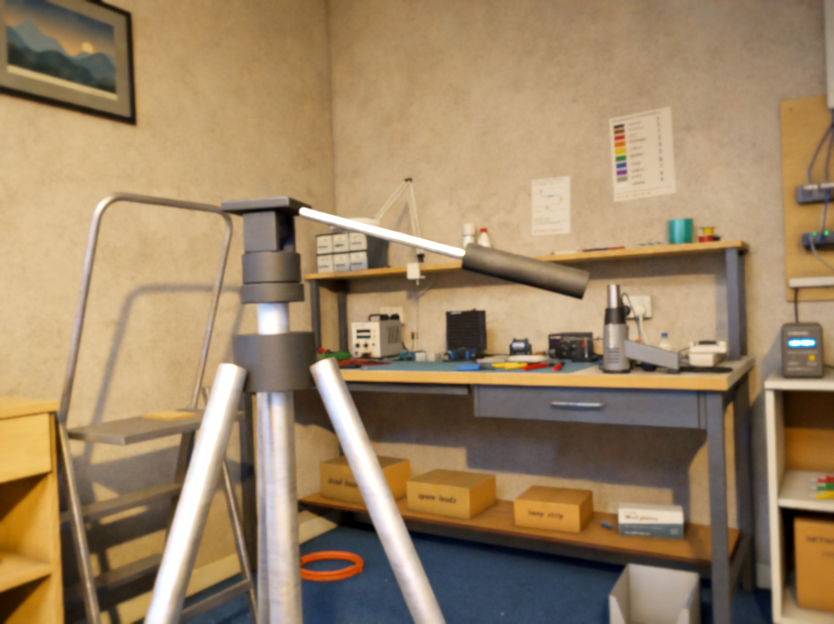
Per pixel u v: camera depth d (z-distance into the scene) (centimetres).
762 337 220.1
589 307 249.7
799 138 212.0
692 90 229.0
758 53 218.3
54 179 197.9
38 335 192.6
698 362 188.4
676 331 234.0
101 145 211.0
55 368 196.6
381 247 286.3
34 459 146.2
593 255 223.2
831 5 205.0
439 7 278.8
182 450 200.8
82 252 204.6
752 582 216.7
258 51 270.6
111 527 210.2
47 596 152.2
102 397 208.9
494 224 268.8
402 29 288.5
